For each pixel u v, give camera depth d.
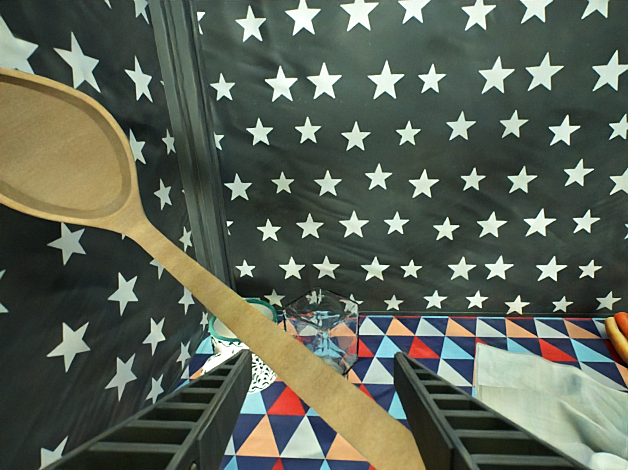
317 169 0.412
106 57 0.259
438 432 0.083
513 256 0.442
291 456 0.289
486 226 0.428
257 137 0.401
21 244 0.187
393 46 0.353
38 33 0.199
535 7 0.331
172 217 0.366
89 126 0.180
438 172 0.404
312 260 0.465
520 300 0.469
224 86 0.380
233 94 0.383
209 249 0.434
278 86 0.376
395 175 0.409
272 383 0.371
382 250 0.451
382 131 0.389
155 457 0.073
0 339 0.175
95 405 0.245
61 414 0.214
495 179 0.402
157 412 0.092
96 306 0.246
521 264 0.446
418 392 0.102
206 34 0.360
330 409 0.114
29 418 0.191
